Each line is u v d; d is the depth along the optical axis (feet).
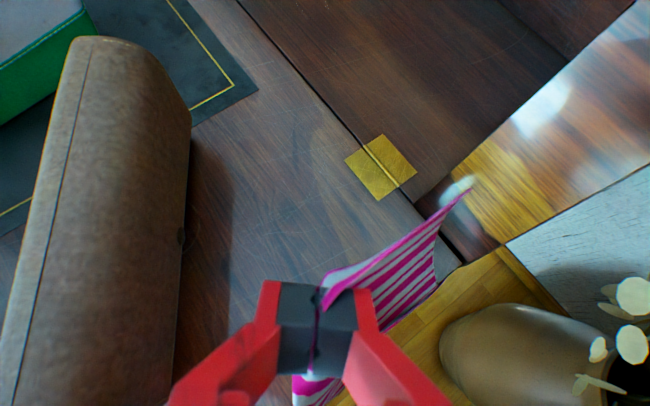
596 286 2.632
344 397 2.979
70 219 0.444
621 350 0.773
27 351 0.388
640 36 0.449
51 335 0.397
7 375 0.379
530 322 1.984
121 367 0.443
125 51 0.551
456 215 0.764
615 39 0.468
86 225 0.448
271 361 0.251
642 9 0.439
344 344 0.259
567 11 0.927
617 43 0.468
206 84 0.925
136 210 0.504
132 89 0.540
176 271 0.634
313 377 0.462
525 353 1.823
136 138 0.526
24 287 0.411
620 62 0.473
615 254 2.308
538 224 0.643
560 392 1.613
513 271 3.398
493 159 0.655
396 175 0.852
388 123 0.907
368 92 0.939
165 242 0.587
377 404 0.235
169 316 0.592
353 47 0.991
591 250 2.463
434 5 1.061
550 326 1.857
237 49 0.973
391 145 0.880
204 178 0.834
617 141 0.508
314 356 0.267
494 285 3.362
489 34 1.029
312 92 0.932
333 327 0.251
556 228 2.626
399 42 1.004
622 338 0.779
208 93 0.916
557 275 2.944
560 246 2.705
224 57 0.958
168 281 0.593
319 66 0.963
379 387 0.230
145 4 1.014
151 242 0.535
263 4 1.035
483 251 0.749
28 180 0.813
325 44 0.991
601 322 2.825
